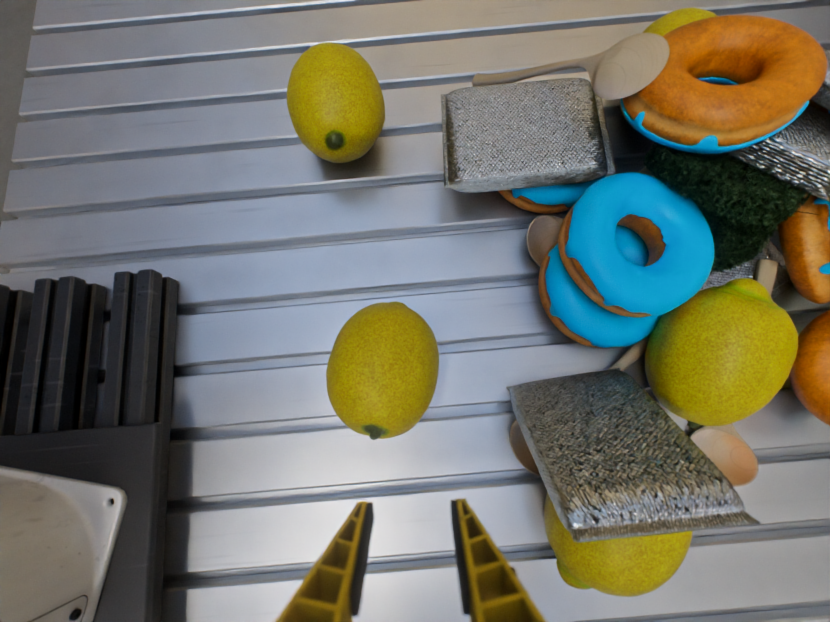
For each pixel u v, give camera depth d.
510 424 0.265
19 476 0.225
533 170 0.244
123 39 0.344
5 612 0.167
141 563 0.219
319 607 0.079
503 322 0.281
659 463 0.180
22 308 0.282
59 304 0.259
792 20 0.332
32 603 0.178
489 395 0.270
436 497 0.256
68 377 0.254
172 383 0.274
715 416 0.216
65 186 0.313
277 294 0.289
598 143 0.244
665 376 0.228
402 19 0.342
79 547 0.208
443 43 0.335
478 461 0.260
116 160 0.331
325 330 0.282
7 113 1.215
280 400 0.272
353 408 0.197
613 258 0.211
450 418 0.268
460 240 0.295
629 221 0.242
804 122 0.224
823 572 0.242
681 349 0.218
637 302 0.209
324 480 0.260
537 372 0.272
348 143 0.261
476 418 0.267
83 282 0.272
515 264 0.290
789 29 0.198
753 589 0.240
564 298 0.245
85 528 0.216
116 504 0.221
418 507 0.255
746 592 0.240
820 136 0.212
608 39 0.332
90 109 0.331
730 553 0.245
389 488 0.269
